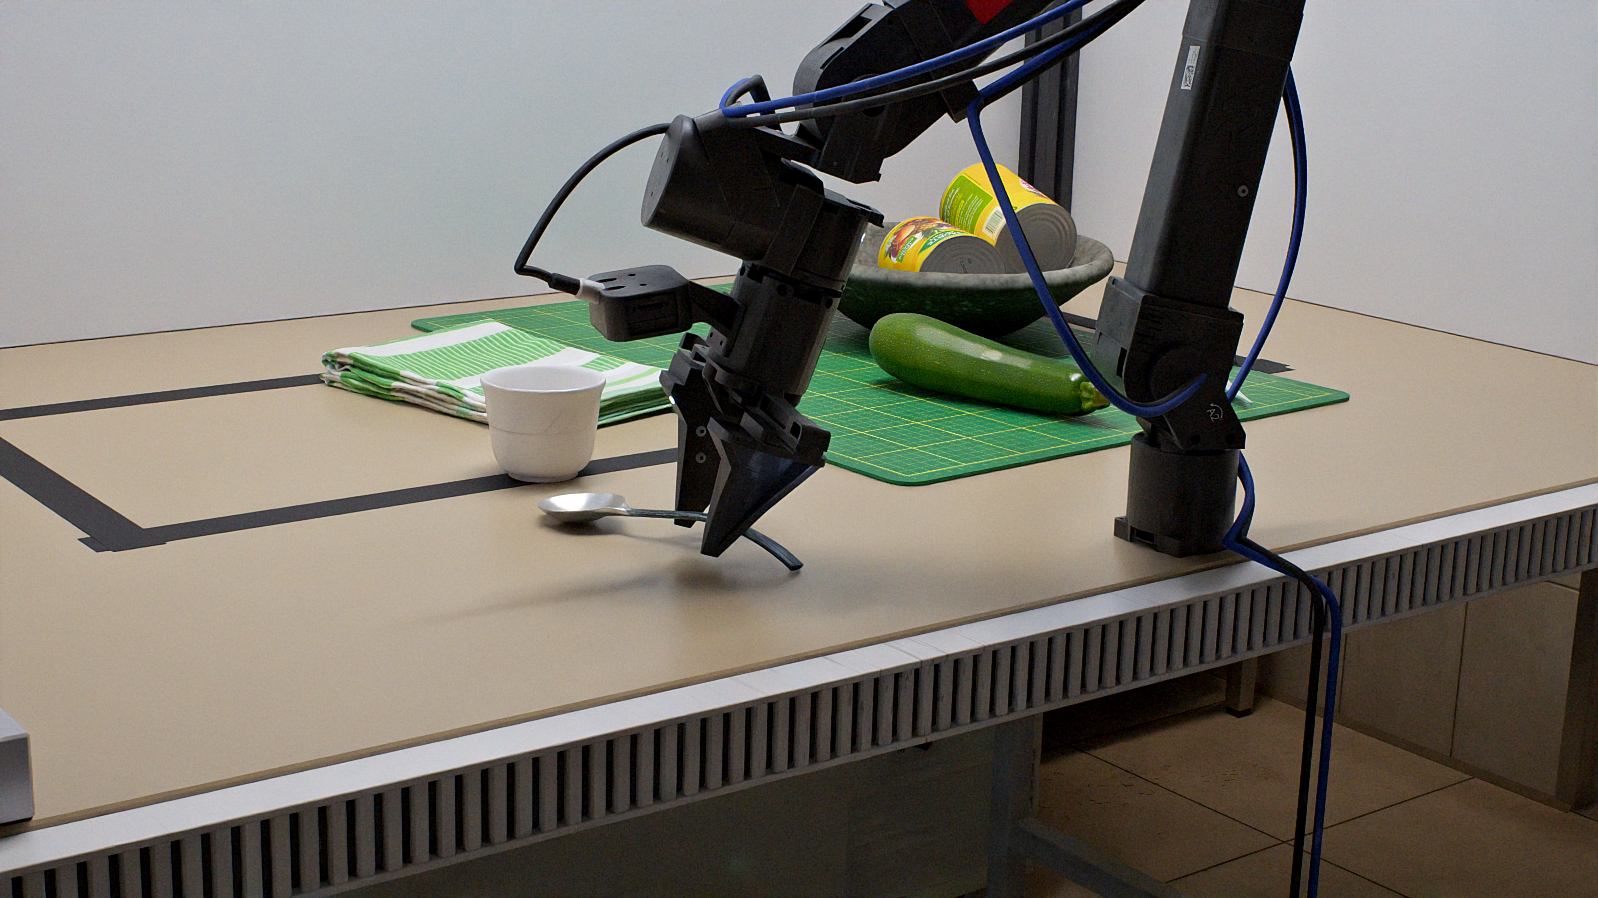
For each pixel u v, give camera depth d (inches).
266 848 36.33
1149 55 85.97
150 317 70.30
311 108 72.01
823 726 42.70
